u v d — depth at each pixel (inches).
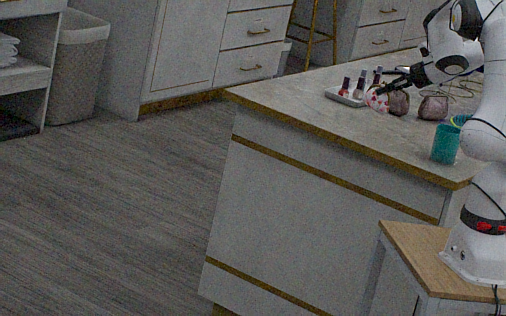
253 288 168.71
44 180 207.89
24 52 226.02
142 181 216.38
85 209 200.52
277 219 164.99
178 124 247.60
